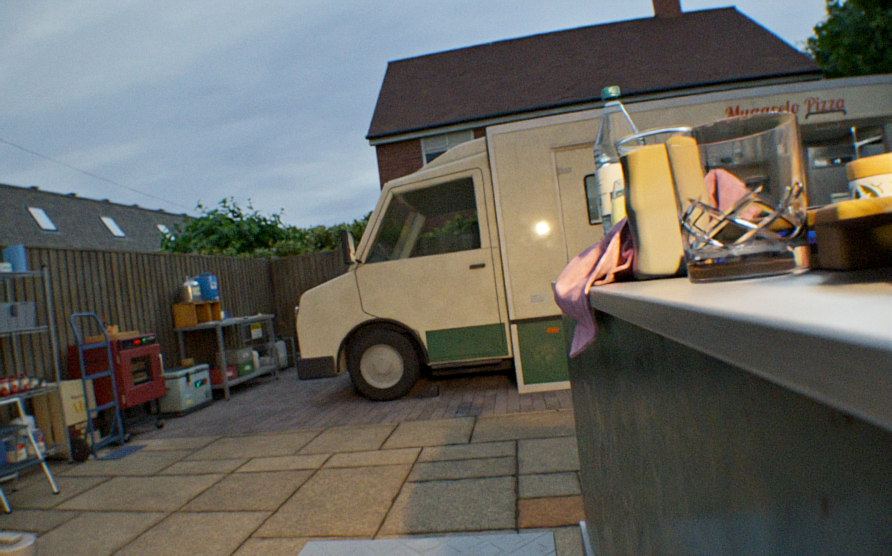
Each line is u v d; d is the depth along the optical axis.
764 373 0.155
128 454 4.028
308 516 2.515
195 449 4.015
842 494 0.134
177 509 2.777
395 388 4.894
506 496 2.471
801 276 0.296
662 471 0.351
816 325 0.125
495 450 3.164
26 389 3.639
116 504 2.915
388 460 3.228
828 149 5.464
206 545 2.290
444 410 4.325
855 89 4.047
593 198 5.976
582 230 4.476
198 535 2.406
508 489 2.551
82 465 3.828
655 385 0.348
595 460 0.755
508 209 4.575
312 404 5.265
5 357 3.927
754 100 4.201
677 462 0.311
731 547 0.226
